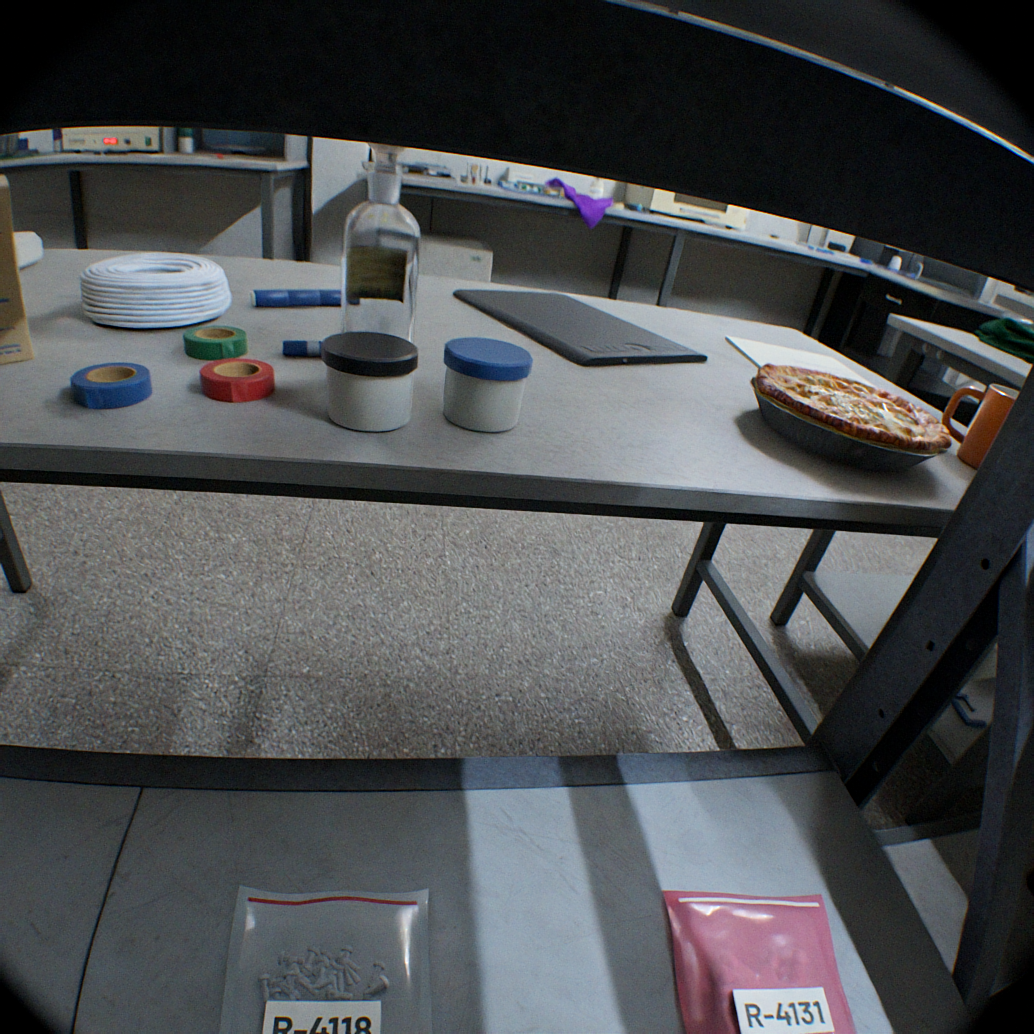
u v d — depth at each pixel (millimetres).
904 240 235
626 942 346
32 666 1128
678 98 197
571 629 1497
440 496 496
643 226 2310
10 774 365
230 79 177
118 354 552
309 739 1114
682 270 3151
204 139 2402
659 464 513
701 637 1547
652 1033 303
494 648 1398
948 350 1060
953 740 1073
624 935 350
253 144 2449
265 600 1417
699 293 3236
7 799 348
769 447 592
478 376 480
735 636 1572
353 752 1106
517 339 792
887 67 176
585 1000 315
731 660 1488
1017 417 443
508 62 186
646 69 191
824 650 1576
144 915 312
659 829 416
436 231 2724
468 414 504
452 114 193
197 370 541
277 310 751
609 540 1887
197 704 1135
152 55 167
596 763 460
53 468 400
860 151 213
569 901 364
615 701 1315
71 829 343
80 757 389
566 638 1466
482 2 174
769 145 209
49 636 1203
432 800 411
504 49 183
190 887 332
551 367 707
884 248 2640
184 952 300
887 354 2758
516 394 506
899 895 388
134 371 473
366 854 370
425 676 1293
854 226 230
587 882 376
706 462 533
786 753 494
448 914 347
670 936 352
